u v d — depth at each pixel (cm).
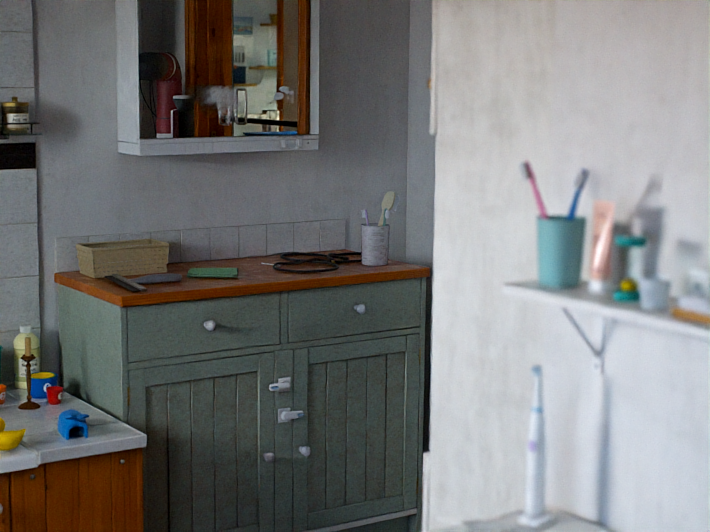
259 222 433.3
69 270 398.9
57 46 388.8
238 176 426.8
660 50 190.8
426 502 250.3
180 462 378.2
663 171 192.1
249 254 431.7
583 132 204.7
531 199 220.0
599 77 201.0
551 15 212.9
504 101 223.7
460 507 241.9
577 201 195.0
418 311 416.2
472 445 237.7
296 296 391.1
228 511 389.0
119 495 341.4
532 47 217.1
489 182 228.4
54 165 393.0
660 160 192.4
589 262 205.8
